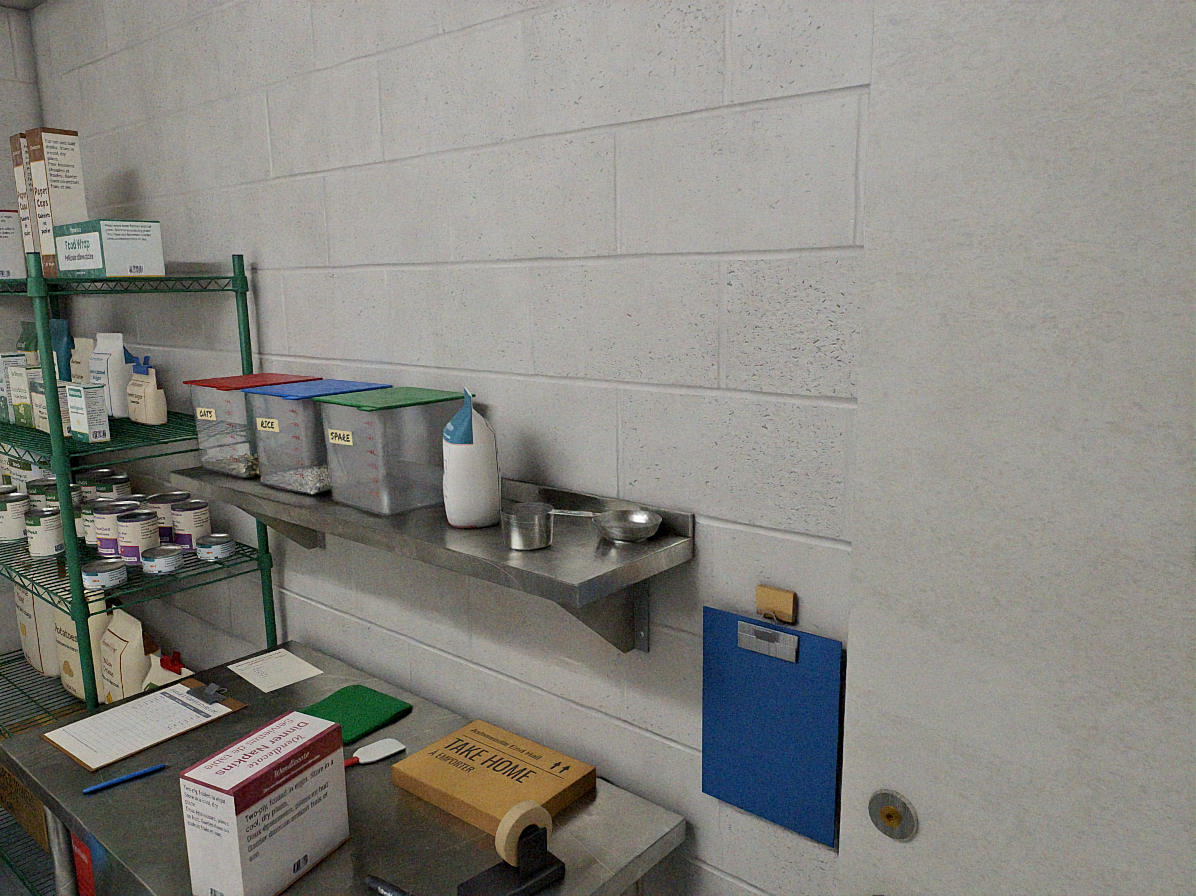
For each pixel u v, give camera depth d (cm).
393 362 183.7
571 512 134.2
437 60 161.6
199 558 217.3
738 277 128.3
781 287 124.1
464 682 184.8
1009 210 86.3
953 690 97.3
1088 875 91.1
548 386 156.1
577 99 142.2
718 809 145.9
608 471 150.1
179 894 131.2
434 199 167.9
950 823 99.9
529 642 169.8
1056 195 83.5
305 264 199.0
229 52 205.7
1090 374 83.9
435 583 186.0
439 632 187.8
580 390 151.4
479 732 169.7
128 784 160.3
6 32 271.6
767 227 124.1
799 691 129.1
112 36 242.0
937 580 96.6
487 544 137.8
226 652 254.9
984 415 90.7
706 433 136.1
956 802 99.1
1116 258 81.1
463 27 156.1
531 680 171.1
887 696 102.5
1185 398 79.3
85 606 189.9
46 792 159.6
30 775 164.6
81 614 189.4
